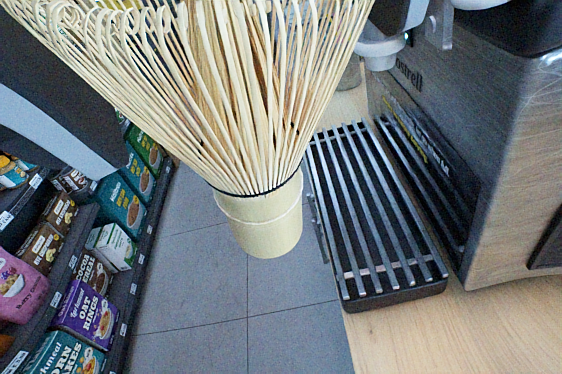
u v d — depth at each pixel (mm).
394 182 490
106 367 1224
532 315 345
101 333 1250
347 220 509
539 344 328
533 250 302
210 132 50
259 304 1428
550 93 183
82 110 51
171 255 1782
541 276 371
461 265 345
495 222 265
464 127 268
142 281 1673
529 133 202
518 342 331
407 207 451
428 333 360
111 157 55
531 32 157
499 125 214
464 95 253
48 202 1348
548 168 226
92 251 1472
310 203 759
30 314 1042
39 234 1190
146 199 1890
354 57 771
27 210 1413
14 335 1018
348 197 487
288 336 1290
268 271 1542
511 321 345
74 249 1250
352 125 643
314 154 655
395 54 257
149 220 1822
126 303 1432
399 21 61
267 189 83
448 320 364
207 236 1817
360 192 488
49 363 1022
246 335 1337
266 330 1332
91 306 1239
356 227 442
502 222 266
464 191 294
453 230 343
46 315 1051
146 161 2016
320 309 1339
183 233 1886
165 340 1408
